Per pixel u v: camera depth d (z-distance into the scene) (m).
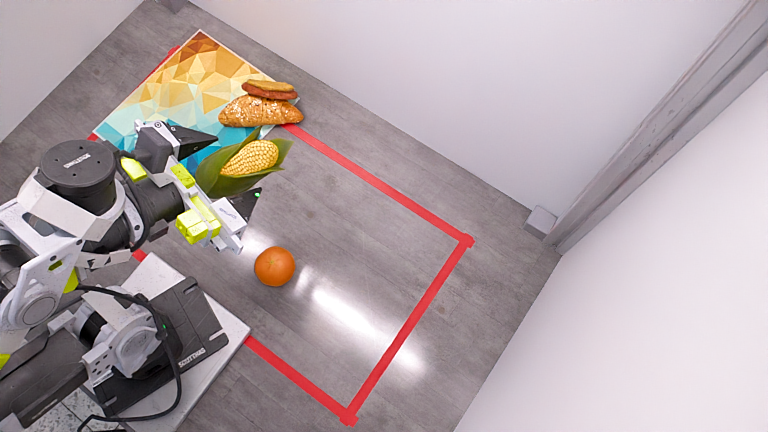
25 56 0.931
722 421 0.177
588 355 0.379
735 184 0.308
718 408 0.184
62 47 0.984
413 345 0.841
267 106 0.937
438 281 0.874
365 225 0.910
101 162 0.489
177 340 0.816
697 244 0.307
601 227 0.681
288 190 0.935
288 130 0.975
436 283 0.873
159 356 0.758
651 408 0.234
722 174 0.342
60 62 0.999
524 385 0.523
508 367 0.688
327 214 0.918
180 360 0.818
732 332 0.208
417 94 0.826
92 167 0.483
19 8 0.873
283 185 0.939
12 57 0.911
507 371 0.675
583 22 0.512
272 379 0.829
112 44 1.050
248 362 0.839
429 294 0.867
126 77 1.023
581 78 0.577
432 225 0.907
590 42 0.528
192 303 0.847
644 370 0.267
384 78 0.849
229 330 0.841
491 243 0.894
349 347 0.843
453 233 0.901
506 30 0.588
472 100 0.745
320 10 0.797
